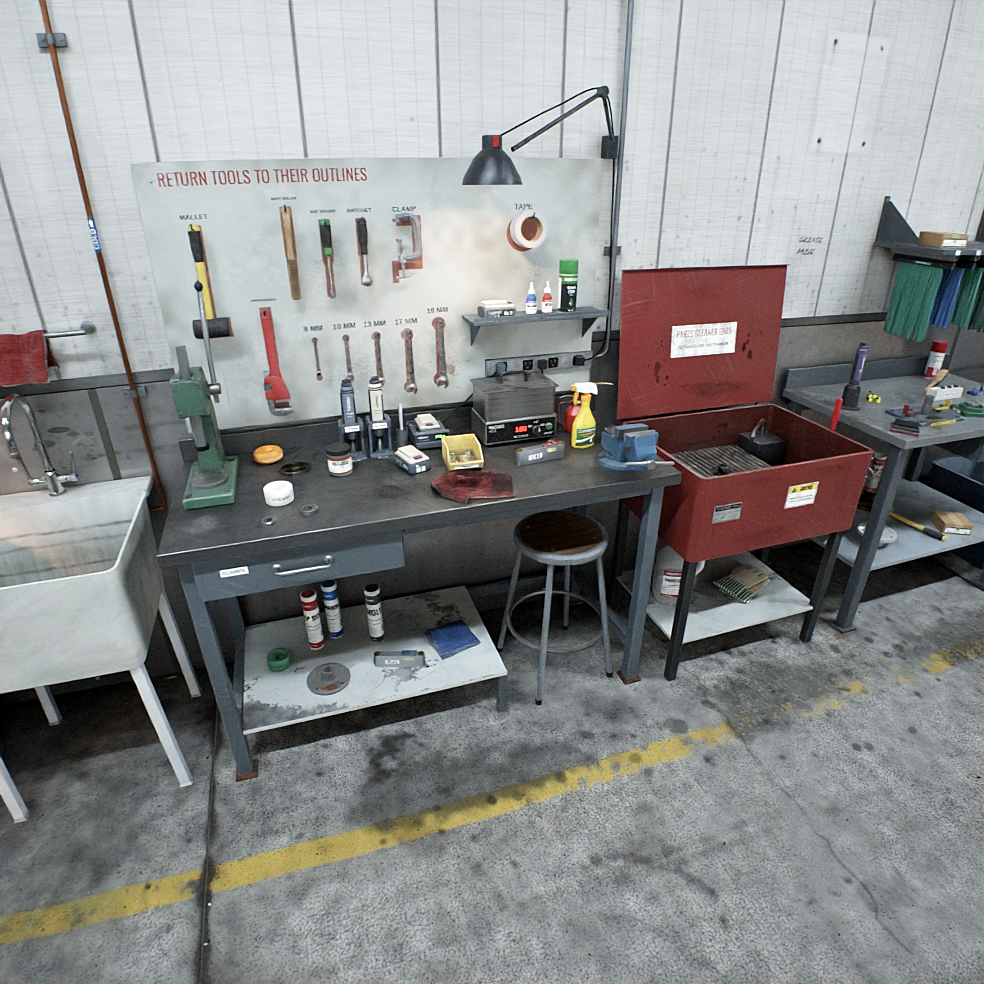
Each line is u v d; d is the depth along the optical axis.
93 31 1.489
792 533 2.167
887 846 1.722
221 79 1.624
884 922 1.532
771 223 2.340
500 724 2.168
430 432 2.071
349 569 1.730
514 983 1.437
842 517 2.217
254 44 1.612
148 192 1.660
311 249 1.858
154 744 2.079
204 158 1.694
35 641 1.544
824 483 2.106
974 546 2.991
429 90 1.793
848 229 2.461
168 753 1.858
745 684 2.324
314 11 1.620
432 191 1.891
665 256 2.265
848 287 2.589
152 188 1.659
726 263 2.356
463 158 1.876
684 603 2.176
